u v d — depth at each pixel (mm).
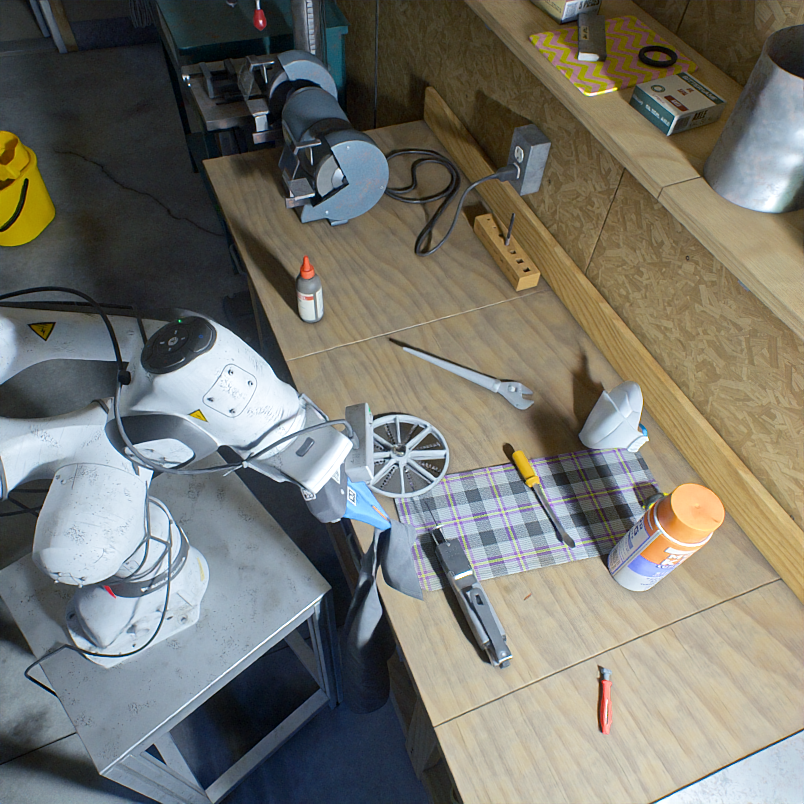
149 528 864
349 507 755
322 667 1477
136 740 992
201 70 1829
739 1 920
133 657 1059
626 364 1326
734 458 1144
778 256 735
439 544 1076
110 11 3657
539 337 1415
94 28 3686
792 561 1082
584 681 1003
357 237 1582
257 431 632
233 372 587
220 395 589
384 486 1178
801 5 847
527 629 1044
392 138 1829
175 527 1004
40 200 2814
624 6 1071
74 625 1076
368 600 1017
